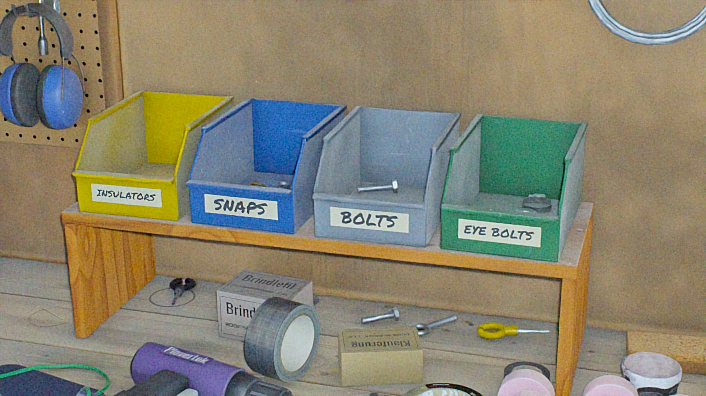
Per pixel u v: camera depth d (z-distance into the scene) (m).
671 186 1.567
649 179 1.573
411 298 1.742
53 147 1.836
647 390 1.406
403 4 1.590
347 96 1.660
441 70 1.607
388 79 1.633
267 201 1.489
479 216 1.413
